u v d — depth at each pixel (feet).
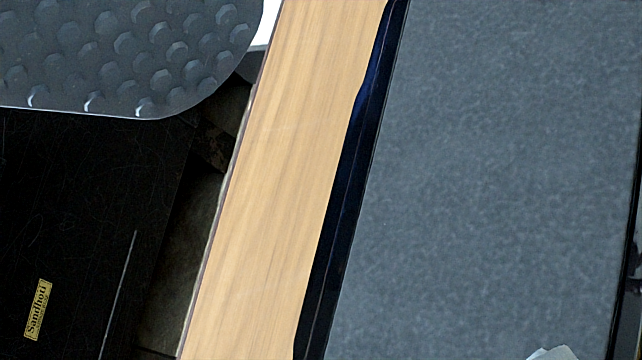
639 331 0.337
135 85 0.321
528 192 0.391
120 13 0.292
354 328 0.422
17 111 3.216
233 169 0.630
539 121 0.401
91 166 3.543
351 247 0.442
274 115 0.619
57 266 3.412
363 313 0.422
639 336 0.336
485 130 0.418
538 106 0.404
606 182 0.368
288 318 0.542
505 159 0.405
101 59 0.302
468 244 0.400
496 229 0.394
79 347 3.515
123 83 0.319
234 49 0.348
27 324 3.281
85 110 0.315
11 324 3.223
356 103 0.497
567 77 0.400
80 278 3.514
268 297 0.558
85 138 3.509
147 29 0.307
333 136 0.577
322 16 0.628
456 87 0.438
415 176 0.433
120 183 3.680
